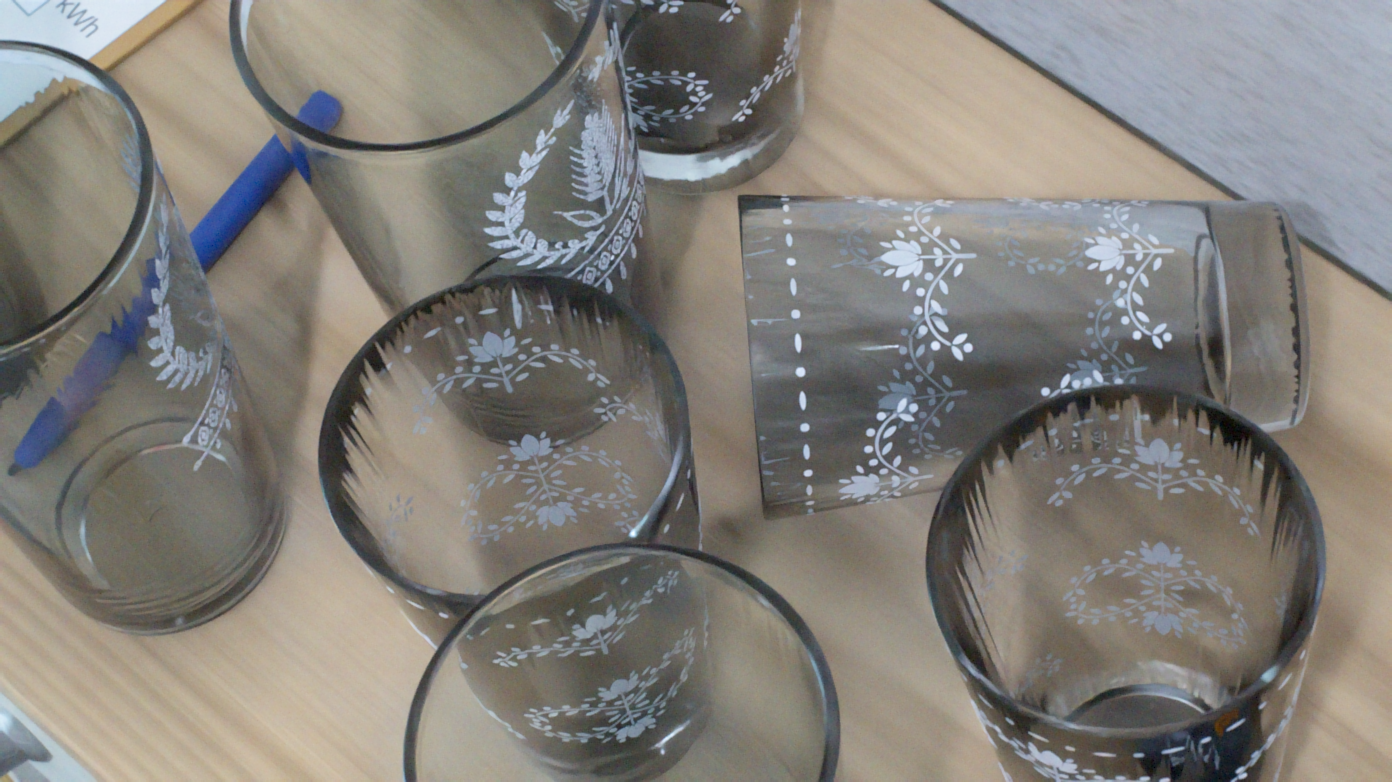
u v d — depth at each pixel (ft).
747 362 2.820
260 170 2.957
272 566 2.792
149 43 3.088
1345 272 2.776
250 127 3.023
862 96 2.937
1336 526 2.661
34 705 2.761
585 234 2.526
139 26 3.088
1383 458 2.684
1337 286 2.769
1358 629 2.614
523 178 2.409
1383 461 2.683
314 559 2.789
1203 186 2.837
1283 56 2.712
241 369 2.894
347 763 2.691
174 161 3.017
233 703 2.734
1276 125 2.806
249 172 2.957
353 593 2.767
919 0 2.979
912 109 2.922
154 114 3.047
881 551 2.712
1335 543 2.654
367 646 2.741
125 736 2.734
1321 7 2.611
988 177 2.875
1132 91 2.954
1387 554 2.642
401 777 2.677
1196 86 2.859
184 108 3.045
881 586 2.696
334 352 2.888
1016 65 2.928
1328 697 2.590
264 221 2.969
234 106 3.037
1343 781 2.554
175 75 3.065
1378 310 2.752
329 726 2.710
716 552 2.734
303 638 2.754
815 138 2.922
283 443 2.850
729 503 2.755
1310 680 2.599
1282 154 2.836
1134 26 2.861
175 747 2.722
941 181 2.880
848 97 2.938
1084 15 2.914
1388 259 2.836
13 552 2.838
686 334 2.843
